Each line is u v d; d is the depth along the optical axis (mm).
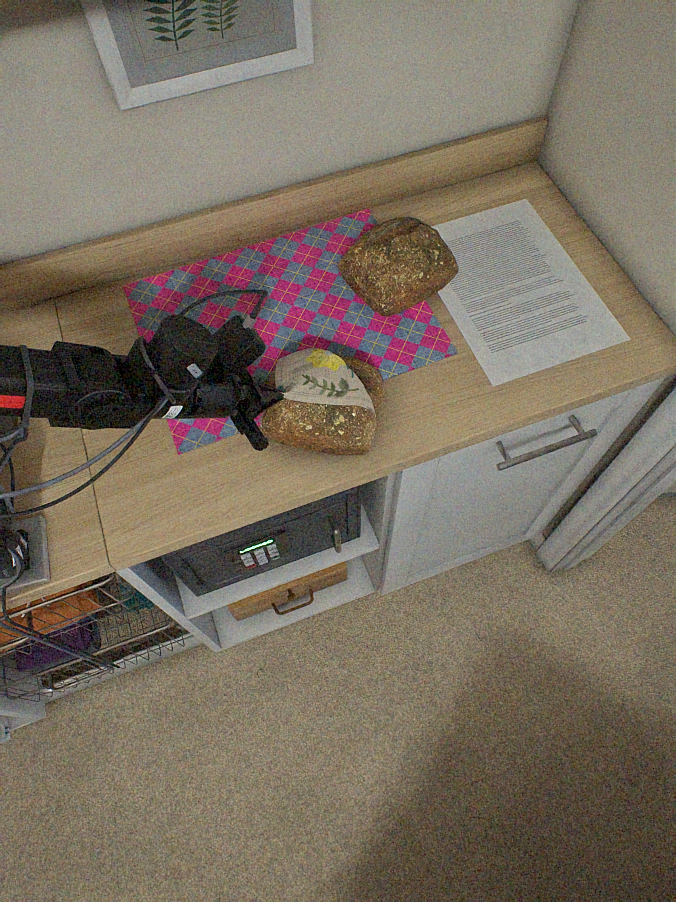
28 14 690
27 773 1499
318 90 888
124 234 964
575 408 927
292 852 1413
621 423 1082
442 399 906
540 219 1069
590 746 1499
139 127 841
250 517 836
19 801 1472
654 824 1422
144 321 983
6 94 749
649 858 1393
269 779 1482
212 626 1501
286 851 1414
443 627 1636
